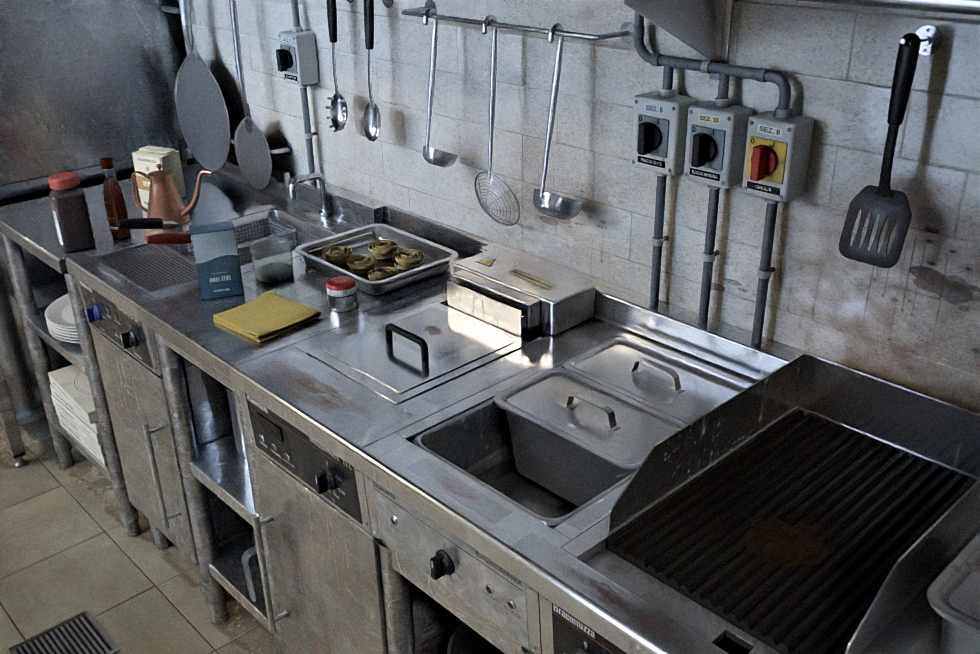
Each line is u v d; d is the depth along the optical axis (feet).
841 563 4.122
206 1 9.226
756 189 5.104
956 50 4.336
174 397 6.987
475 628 4.798
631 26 5.606
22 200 10.430
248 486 6.933
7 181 9.223
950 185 4.546
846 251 4.754
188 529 7.643
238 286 6.796
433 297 6.716
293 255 7.511
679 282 5.965
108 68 9.554
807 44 4.852
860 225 4.696
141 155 8.608
